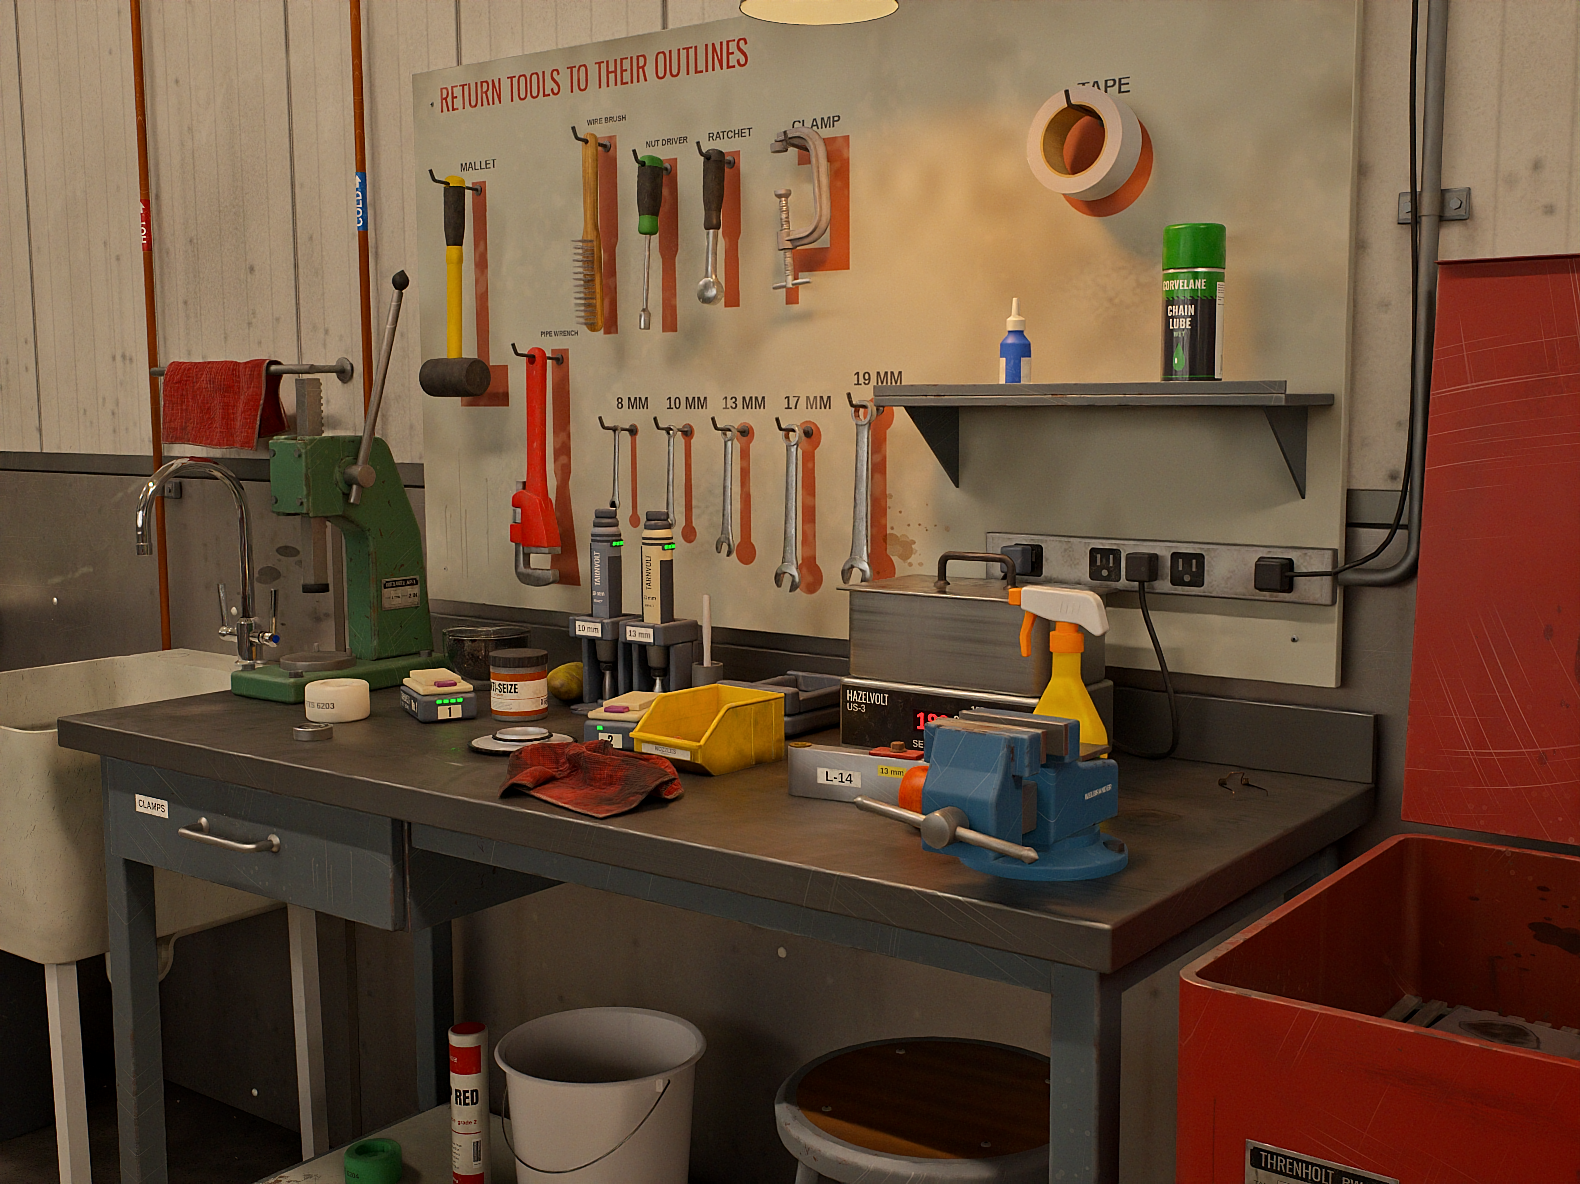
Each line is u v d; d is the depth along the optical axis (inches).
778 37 85.71
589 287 92.92
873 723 75.41
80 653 132.53
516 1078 86.58
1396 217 69.66
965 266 80.46
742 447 89.56
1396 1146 46.59
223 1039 125.72
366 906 76.11
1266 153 71.30
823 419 86.24
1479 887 65.03
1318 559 70.85
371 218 107.44
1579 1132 43.69
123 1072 90.61
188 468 110.56
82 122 125.54
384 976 113.75
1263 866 62.27
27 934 95.65
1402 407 70.22
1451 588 66.48
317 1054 109.78
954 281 80.90
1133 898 55.45
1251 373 72.57
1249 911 65.24
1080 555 77.45
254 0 112.33
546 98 95.65
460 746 80.26
